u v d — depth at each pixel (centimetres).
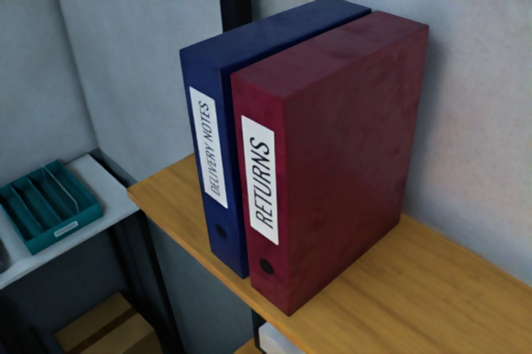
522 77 53.2
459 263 66.3
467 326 58.1
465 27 55.9
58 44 161.1
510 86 54.9
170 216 77.2
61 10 155.7
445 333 57.6
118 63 138.4
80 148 185.3
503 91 55.9
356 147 54.0
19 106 160.7
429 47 61.1
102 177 175.0
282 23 55.9
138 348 206.0
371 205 63.3
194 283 176.2
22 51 153.2
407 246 69.5
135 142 156.3
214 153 55.6
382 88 52.5
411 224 73.0
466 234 70.3
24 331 202.2
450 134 64.8
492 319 58.5
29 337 205.5
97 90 162.2
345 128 50.7
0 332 193.2
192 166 87.4
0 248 148.0
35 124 167.8
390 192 65.8
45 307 205.2
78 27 150.4
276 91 42.9
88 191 169.0
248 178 52.3
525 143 56.6
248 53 49.6
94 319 213.2
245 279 66.4
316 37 52.1
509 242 64.8
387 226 70.4
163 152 142.3
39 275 196.1
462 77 59.4
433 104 64.7
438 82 62.5
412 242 70.1
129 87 140.0
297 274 57.2
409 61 54.2
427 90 64.4
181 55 51.5
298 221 52.1
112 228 209.7
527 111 54.6
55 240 148.8
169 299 214.0
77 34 153.8
